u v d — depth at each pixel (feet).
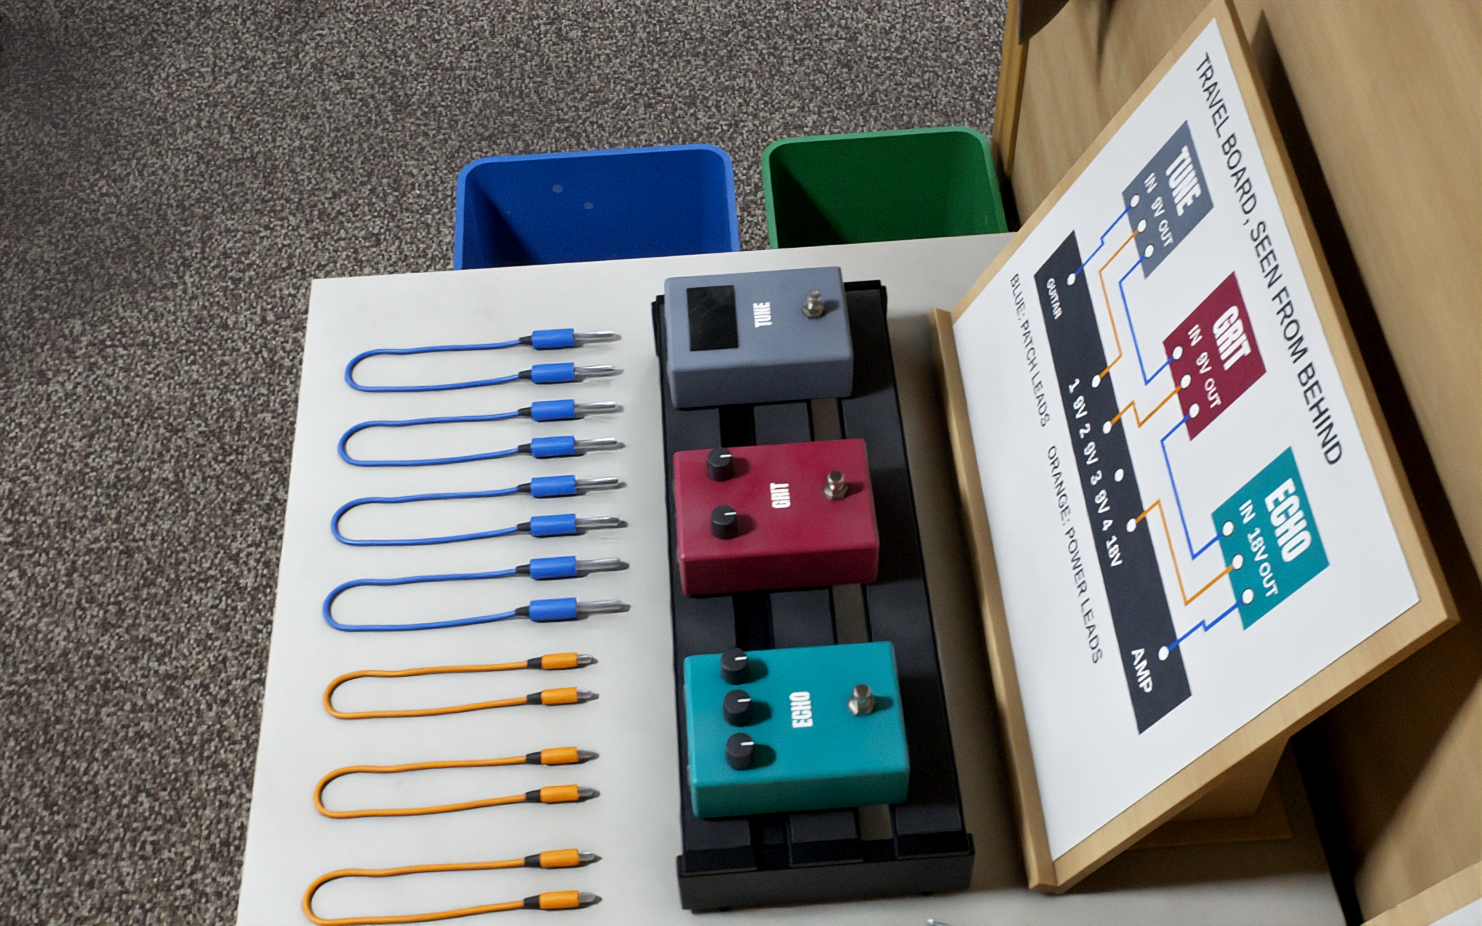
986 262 4.377
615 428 4.088
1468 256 2.720
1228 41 3.448
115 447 7.356
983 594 3.716
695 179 6.671
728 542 3.455
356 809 3.520
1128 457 3.430
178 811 6.349
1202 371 3.280
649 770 3.553
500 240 6.833
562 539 3.901
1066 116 5.508
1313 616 2.876
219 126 8.526
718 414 3.845
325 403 4.154
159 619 6.841
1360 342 3.179
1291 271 3.117
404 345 4.258
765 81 8.641
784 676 3.269
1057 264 3.825
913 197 6.820
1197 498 3.210
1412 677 3.057
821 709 3.225
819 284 3.865
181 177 8.319
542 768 3.562
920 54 8.731
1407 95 2.909
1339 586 2.838
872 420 3.824
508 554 3.881
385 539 3.914
